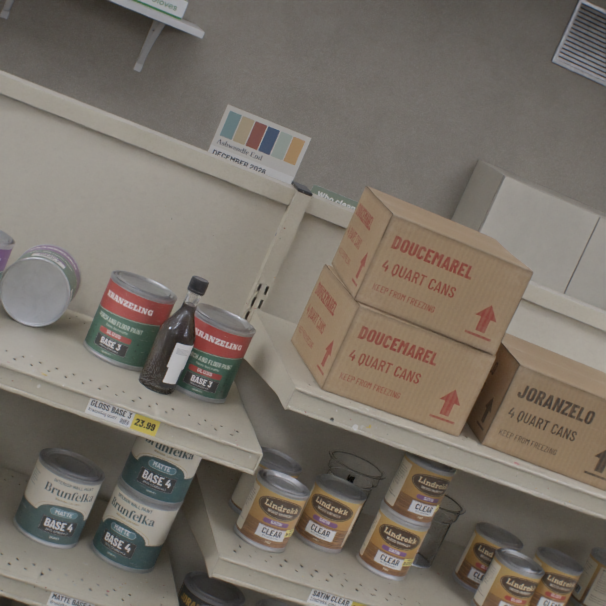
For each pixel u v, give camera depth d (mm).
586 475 2223
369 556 2320
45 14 4560
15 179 2342
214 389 2212
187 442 2068
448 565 2501
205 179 2396
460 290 2107
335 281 2218
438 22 4784
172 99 4705
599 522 2702
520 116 4921
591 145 4993
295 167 4835
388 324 2101
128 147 2360
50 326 2251
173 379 2153
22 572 2099
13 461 2473
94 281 2411
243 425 2180
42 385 2008
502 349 2260
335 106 4803
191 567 2584
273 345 2255
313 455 2564
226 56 4696
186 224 2411
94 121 2326
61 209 2368
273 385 2174
